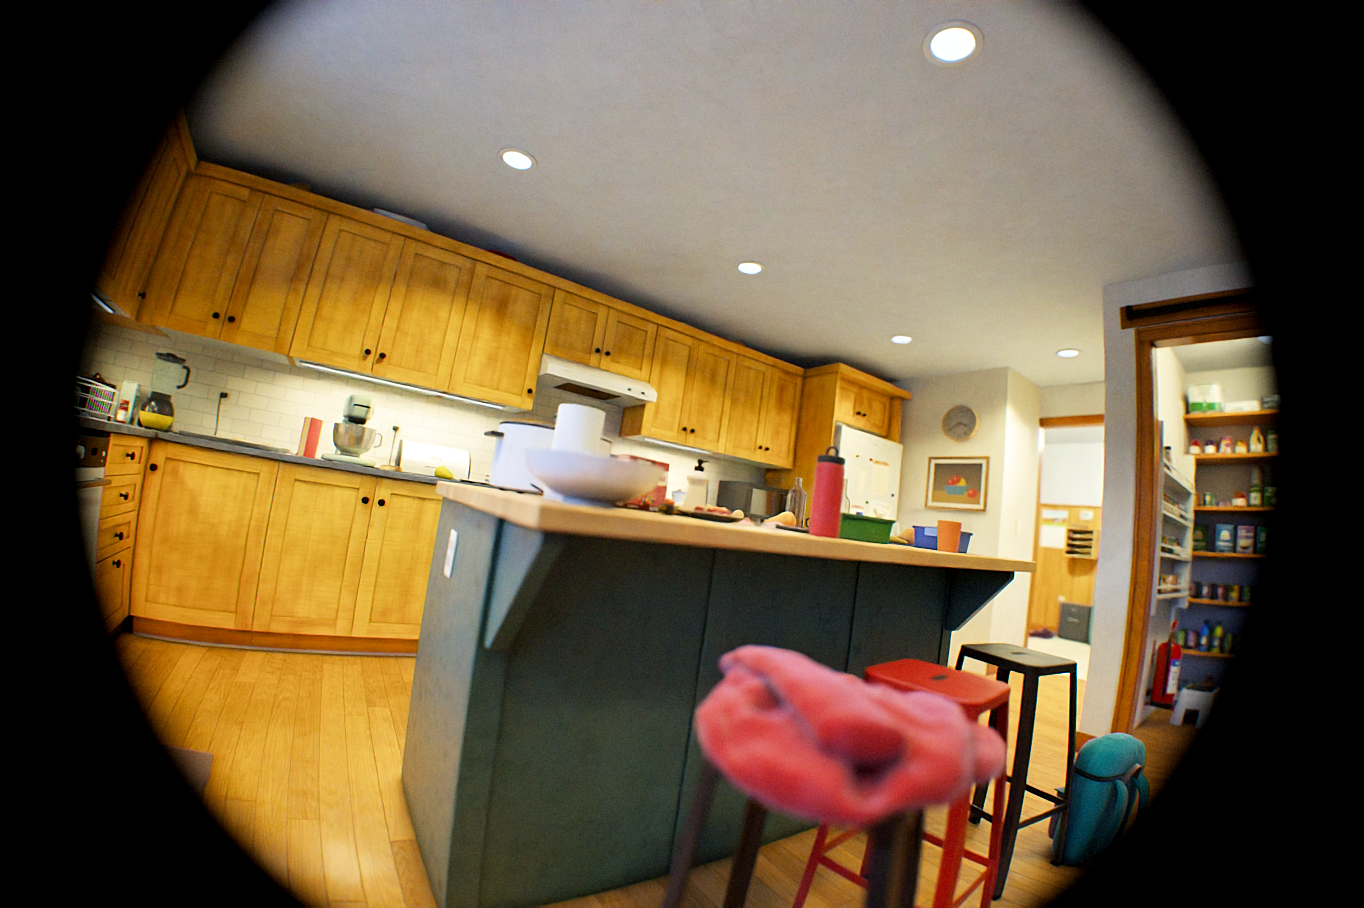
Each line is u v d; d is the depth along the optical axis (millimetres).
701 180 2279
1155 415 2266
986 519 3882
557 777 1065
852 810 459
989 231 2285
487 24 1542
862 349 4109
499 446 1406
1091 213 1989
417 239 2776
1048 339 3320
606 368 3403
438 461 2845
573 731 1091
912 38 1393
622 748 1153
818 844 1050
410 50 1665
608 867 1117
